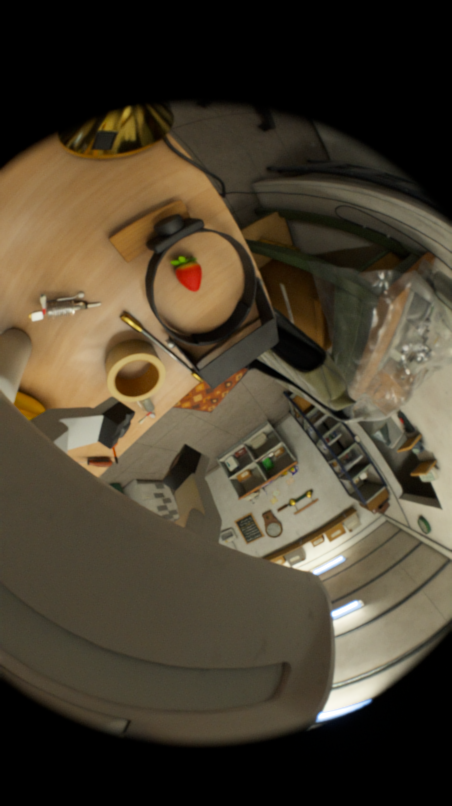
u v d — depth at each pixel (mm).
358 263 432
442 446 460
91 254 138
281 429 3313
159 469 2665
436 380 386
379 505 1526
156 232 127
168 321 267
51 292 148
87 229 110
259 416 2769
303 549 2458
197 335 304
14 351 136
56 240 101
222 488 3629
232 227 169
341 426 2151
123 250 141
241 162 278
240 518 3258
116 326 234
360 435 1725
